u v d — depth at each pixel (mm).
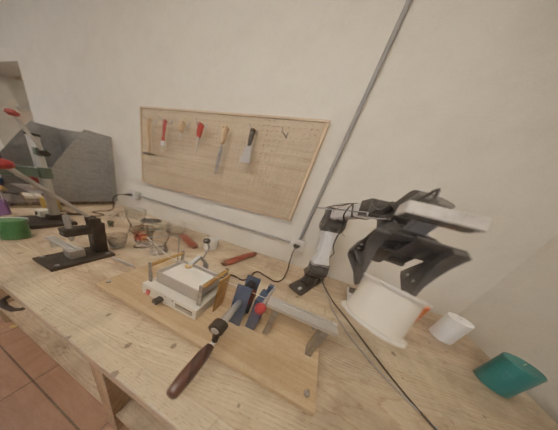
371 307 175
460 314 601
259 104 638
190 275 425
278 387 272
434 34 431
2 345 739
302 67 554
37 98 1147
